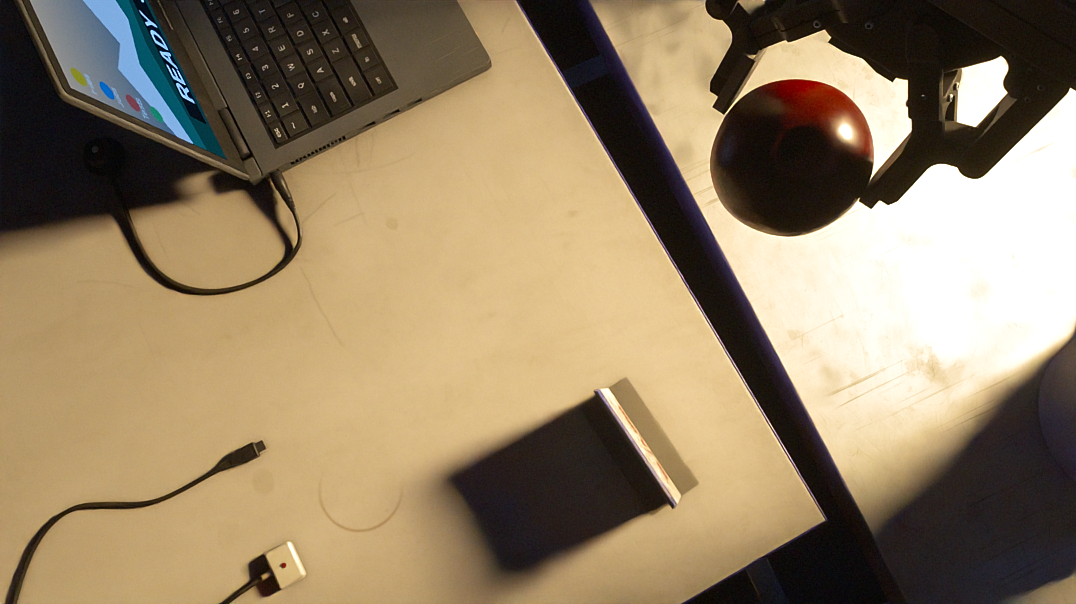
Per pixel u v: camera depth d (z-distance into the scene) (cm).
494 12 81.4
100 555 71.3
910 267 79.5
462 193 77.8
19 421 73.6
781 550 148.8
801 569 148.2
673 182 84.9
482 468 72.8
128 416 73.7
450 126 79.1
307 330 75.2
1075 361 75.1
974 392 77.1
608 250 76.7
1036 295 79.0
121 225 77.2
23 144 78.7
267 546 71.5
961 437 76.3
